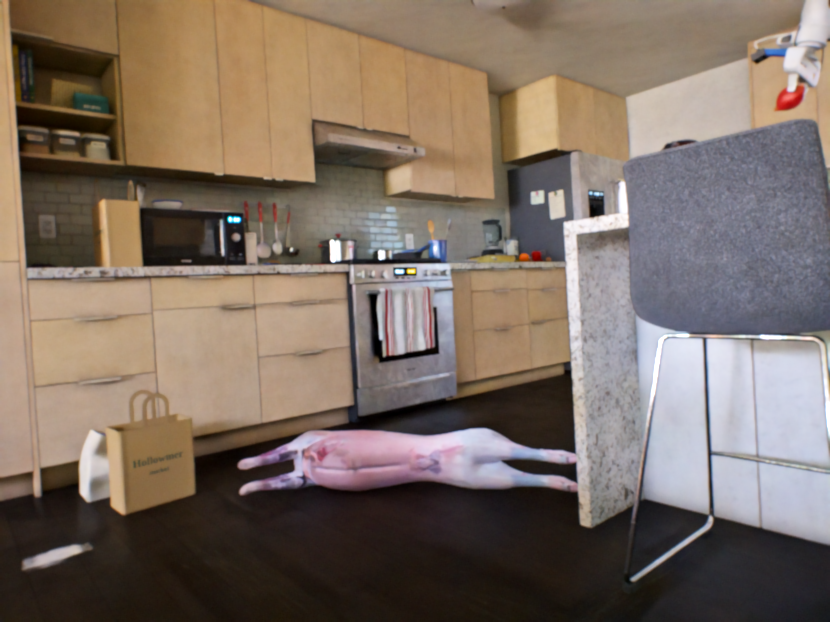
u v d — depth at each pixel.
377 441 2.122
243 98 3.164
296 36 3.387
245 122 3.167
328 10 3.382
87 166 2.765
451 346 3.665
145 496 2.067
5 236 2.227
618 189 4.826
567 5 3.487
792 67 1.688
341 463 2.067
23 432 2.248
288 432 3.057
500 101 5.018
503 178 5.052
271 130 3.267
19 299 2.251
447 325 3.647
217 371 2.748
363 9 3.394
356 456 2.074
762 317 1.125
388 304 3.256
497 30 3.770
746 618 1.200
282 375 2.967
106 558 1.670
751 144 1.075
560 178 4.595
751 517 1.636
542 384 4.214
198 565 1.591
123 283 2.494
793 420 1.542
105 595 1.453
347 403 3.220
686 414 1.764
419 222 4.394
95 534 1.855
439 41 3.885
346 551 1.626
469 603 1.318
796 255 1.056
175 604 1.389
